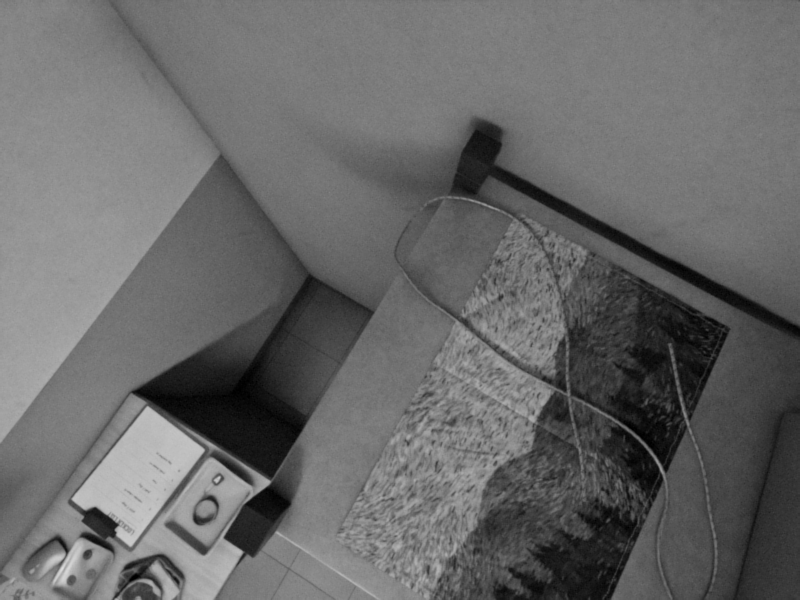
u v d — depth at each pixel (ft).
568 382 1.425
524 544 1.343
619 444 1.407
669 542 1.356
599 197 1.472
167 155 3.032
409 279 1.481
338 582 6.636
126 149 2.706
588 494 1.375
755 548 1.331
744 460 1.409
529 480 1.379
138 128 2.705
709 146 1.080
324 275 6.479
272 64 1.851
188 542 3.884
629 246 1.633
